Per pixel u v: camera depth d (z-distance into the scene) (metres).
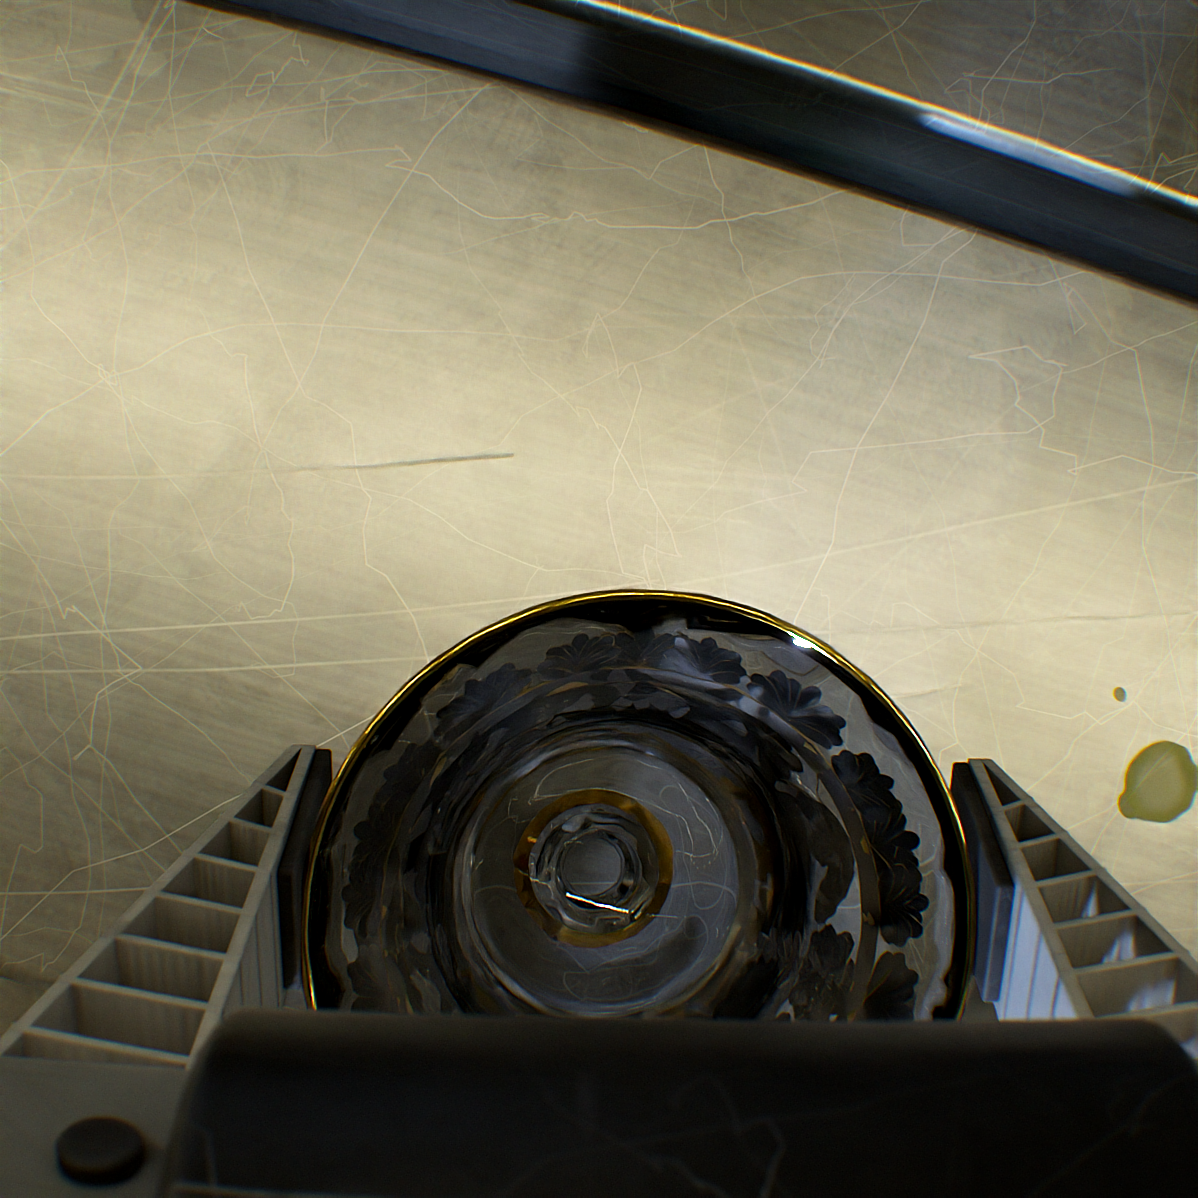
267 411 0.347
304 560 0.346
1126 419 0.356
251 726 0.344
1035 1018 0.195
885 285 0.355
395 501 0.348
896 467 0.353
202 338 0.347
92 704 0.342
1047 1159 0.092
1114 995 0.188
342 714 0.345
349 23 0.427
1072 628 0.353
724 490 0.351
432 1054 0.101
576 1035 0.105
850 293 0.354
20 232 0.346
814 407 0.353
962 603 0.352
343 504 0.347
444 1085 0.098
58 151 0.348
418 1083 0.098
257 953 0.196
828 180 0.357
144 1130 0.127
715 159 0.354
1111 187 0.362
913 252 0.355
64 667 0.343
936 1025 0.108
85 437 0.345
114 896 0.341
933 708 0.351
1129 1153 0.092
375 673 0.346
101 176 0.348
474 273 0.351
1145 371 0.357
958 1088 0.098
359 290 0.349
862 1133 0.094
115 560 0.344
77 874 0.341
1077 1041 0.103
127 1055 0.169
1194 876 0.352
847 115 0.368
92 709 0.342
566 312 0.351
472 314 0.350
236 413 0.347
